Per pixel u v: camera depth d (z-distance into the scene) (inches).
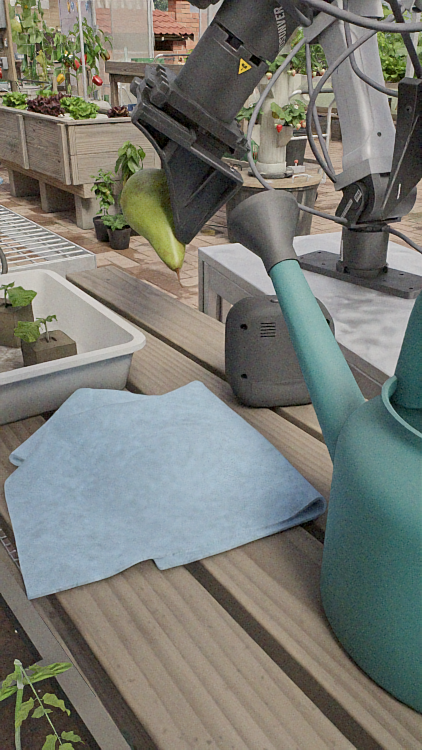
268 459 18.04
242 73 20.46
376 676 12.15
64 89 393.69
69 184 159.73
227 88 20.66
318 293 33.82
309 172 158.28
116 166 157.50
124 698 12.20
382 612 11.59
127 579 14.78
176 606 14.08
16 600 11.55
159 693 12.19
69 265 36.40
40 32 278.95
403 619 11.24
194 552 15.34
